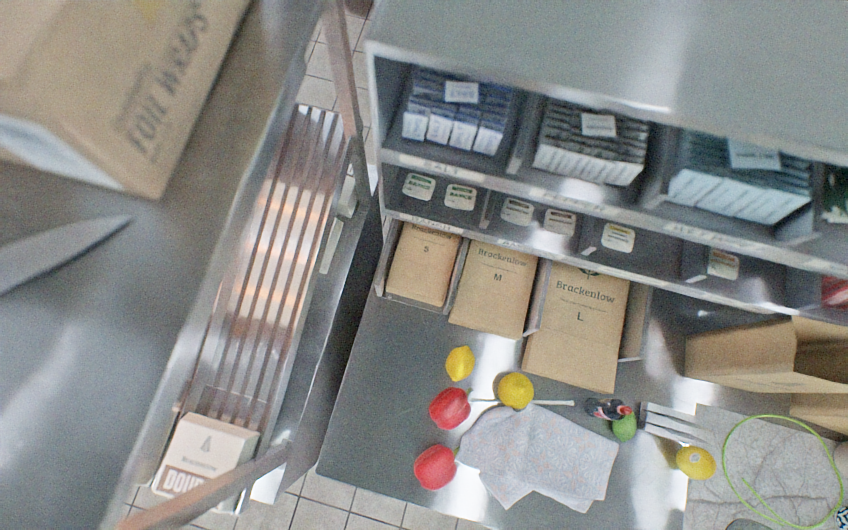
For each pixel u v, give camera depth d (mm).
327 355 1090
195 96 412
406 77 669
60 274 386
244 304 824
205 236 396
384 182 733
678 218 587
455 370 930
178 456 711
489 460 919
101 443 351
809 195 542
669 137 576
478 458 930
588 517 907
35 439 351
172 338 372
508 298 971
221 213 401
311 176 832
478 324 956
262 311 822
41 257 386
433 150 637
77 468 346
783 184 551
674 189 589
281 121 525
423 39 427
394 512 1732
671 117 412
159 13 340
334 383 1327
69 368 366
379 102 533
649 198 581
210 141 420
